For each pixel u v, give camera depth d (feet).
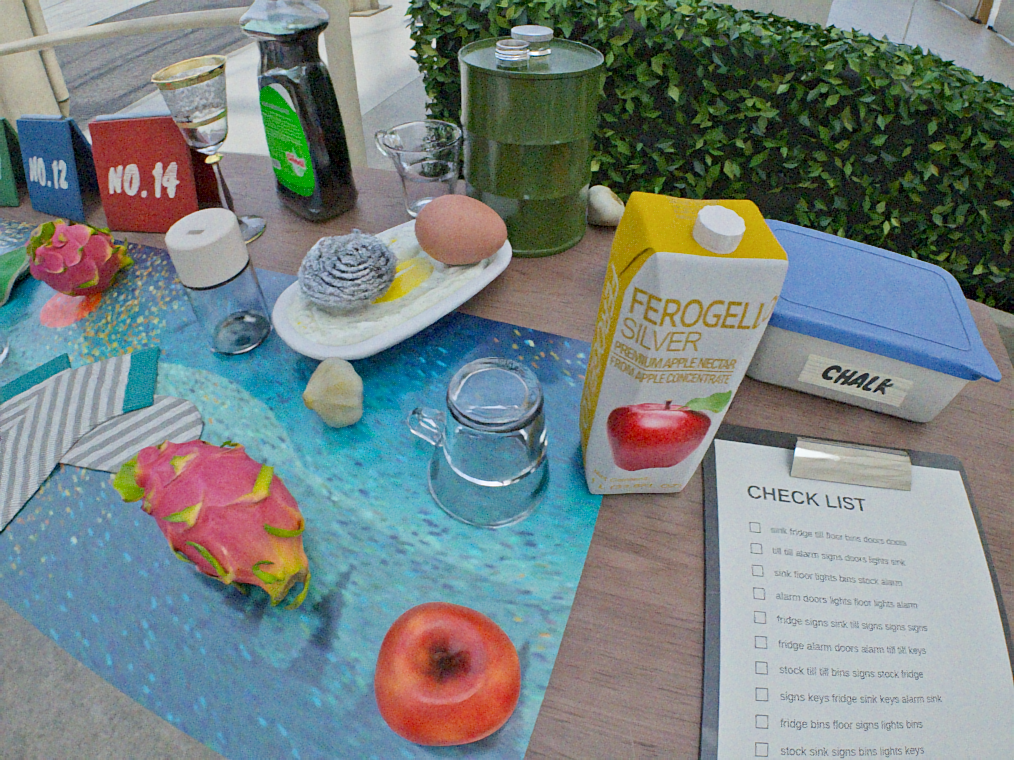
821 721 0.847
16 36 5.849
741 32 2.841
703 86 3.202
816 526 1.129
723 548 1.103
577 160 1.619
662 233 0.778
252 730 0.854
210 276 1.291
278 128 1.783
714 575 1.066
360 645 0.978
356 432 1.321
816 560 1.073
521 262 1.792
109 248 1.631
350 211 2.017
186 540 0.914
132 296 1.688
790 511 1.157
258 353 1.502
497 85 1.425
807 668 0.919
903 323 1.225
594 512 1.180
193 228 1.278
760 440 1.299
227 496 0.926
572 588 1.063
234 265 1.323
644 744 0.858
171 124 1.710
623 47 3.210
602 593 1.058
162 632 0.964
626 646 0.983
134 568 1.053
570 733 0.875
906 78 2.688
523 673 0.949
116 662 0.910
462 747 0.856
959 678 0.863
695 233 0.773
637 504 1.196
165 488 0.928
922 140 2.876
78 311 1.641
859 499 1.171
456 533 1.145
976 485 1.196
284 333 1.375
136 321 1.600
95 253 1.571
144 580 1.036
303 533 1.135
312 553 1.104
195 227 1.281
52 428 1.273
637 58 3.220
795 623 0.982
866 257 1.417
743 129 3.248
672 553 1.114
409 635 0.811
